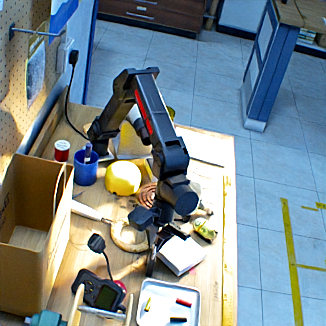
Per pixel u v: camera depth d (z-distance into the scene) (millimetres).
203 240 1309
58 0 1029
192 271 1215
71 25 1597
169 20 4443
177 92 3689
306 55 4865
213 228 1353
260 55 3341
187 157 1053
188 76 3936
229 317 1118
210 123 3429
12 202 1134
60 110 1595
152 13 4415
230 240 1324
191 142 1649
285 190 2985
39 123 1464
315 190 3045
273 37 3014
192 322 1087
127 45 4189
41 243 1191
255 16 4646
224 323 1102
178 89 3729
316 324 2201
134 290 1135
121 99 1200
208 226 1296
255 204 2824
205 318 1107
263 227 2680
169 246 1231
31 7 1034
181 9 4360
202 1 4288
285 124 3632
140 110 1118
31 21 1062
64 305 1062
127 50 4109
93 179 1389
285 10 2980
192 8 4342
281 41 2995
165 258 1203
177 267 1180
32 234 1208
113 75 3714
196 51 4363
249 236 2604
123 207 1351
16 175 1108
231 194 1481
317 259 2554
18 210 1185
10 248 865
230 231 1352
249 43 4783
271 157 3242
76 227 1258
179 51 4291
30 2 1017
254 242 2574
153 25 4533
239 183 2953
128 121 1533
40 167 1084
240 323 2139
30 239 1194
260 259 2482
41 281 925
